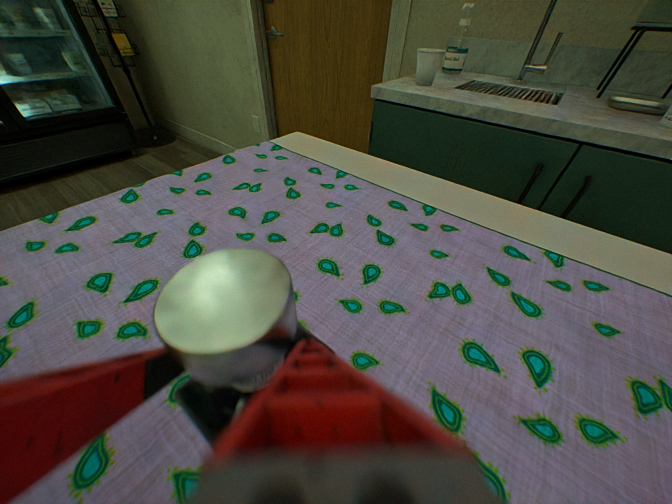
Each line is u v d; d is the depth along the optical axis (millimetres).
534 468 188
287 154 592
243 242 361
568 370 243
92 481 175
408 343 257
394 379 231
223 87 1978
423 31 1037
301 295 297
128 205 414
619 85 781
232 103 2011
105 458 184
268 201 442
